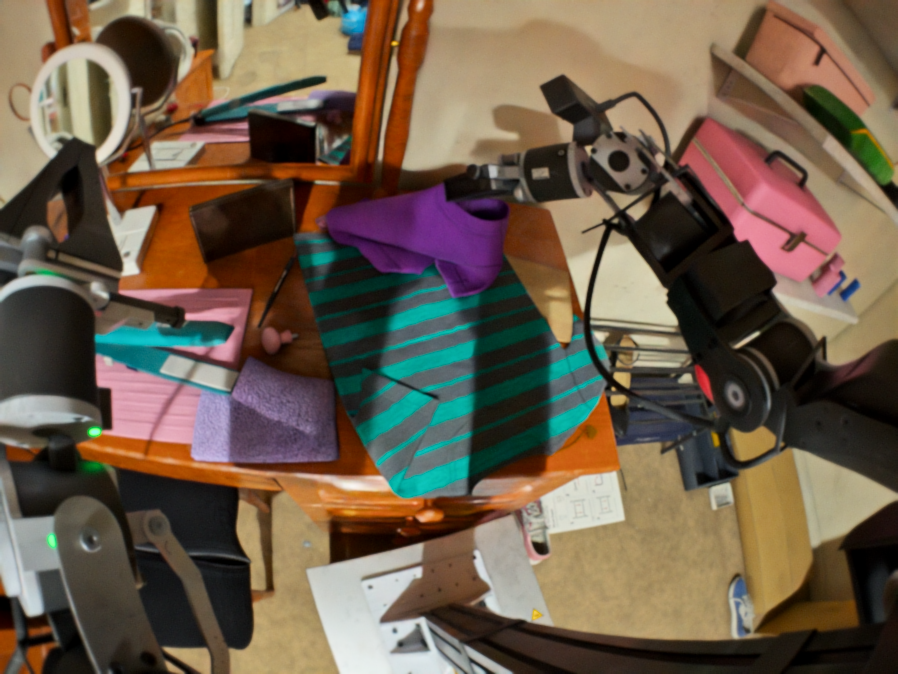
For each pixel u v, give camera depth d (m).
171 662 0.097
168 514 0.497
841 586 0.929
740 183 0.427
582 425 0.465
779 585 1.019
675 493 1.269
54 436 0.090
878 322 1.003
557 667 0.168
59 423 0.095
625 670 0.129
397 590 0.557
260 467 0.361
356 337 0.456
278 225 0.489
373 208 0.474
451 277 0.521
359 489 0.475
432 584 0.573
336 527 0.843
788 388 0.188
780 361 0.210
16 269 0.091
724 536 1.203
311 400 0.381
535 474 0.422
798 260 0.492
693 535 1.189
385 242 0.497
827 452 0.158
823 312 0.556
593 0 0.369
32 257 0.091
